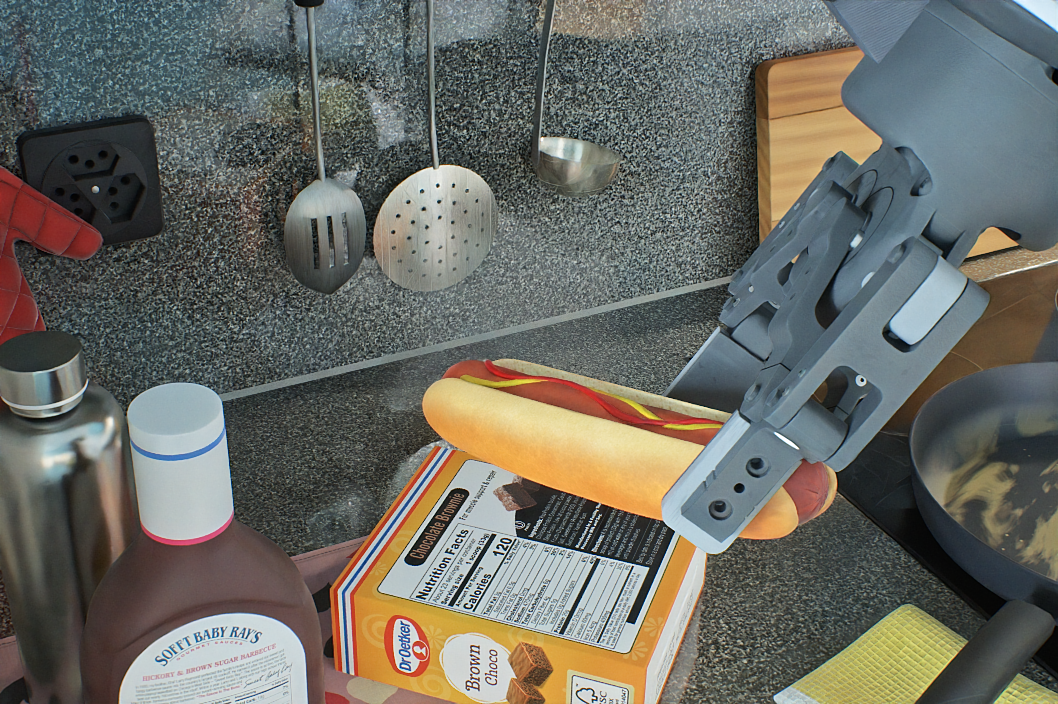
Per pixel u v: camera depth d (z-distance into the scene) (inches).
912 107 14.95
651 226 46.66
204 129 38.16
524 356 44.64
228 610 25.80
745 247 48.96
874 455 40.26
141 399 24.54
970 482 38.84
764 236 47.04
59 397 27.32
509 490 34.41
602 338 45.69
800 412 14.39
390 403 42.17
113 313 39.41
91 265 38.47
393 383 43.13
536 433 17.74
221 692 26.48
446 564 31.96
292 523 37.13
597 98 43.41
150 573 25.30
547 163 41.46
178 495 24.39
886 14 15.30
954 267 14.03
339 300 42.53
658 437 16.84
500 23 40.73
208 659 26.04
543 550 32.45
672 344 45.44
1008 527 37.13
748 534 16.35
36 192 36.09
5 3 34.41
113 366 40.15
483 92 41.51
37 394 27.10
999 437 40.62
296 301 41.88
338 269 40.36
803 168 46.51
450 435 18.92
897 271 13.87
